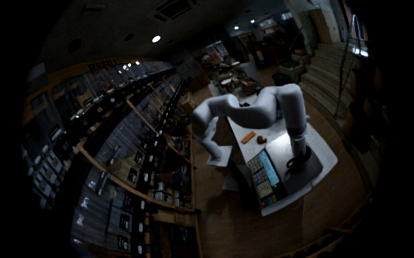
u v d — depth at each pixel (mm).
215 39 4379
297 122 197
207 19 2302
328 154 268
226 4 1376
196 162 2012
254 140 731
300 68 1472
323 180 481
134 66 1916
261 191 399
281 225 476
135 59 2049
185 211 957
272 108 213
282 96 195
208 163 968
